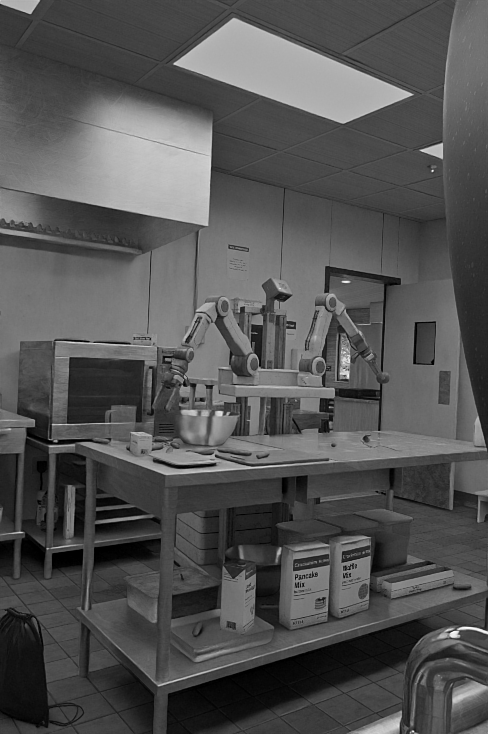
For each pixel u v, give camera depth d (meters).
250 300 5.076
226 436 2.533
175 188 3.634
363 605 2.526
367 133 4.118
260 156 4.572
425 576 2.790
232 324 2.777
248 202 5.149
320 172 4.886
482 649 0.266
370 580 2.763
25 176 3.146
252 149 4.430
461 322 0.088
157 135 3.564
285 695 2.351
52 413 3.468
